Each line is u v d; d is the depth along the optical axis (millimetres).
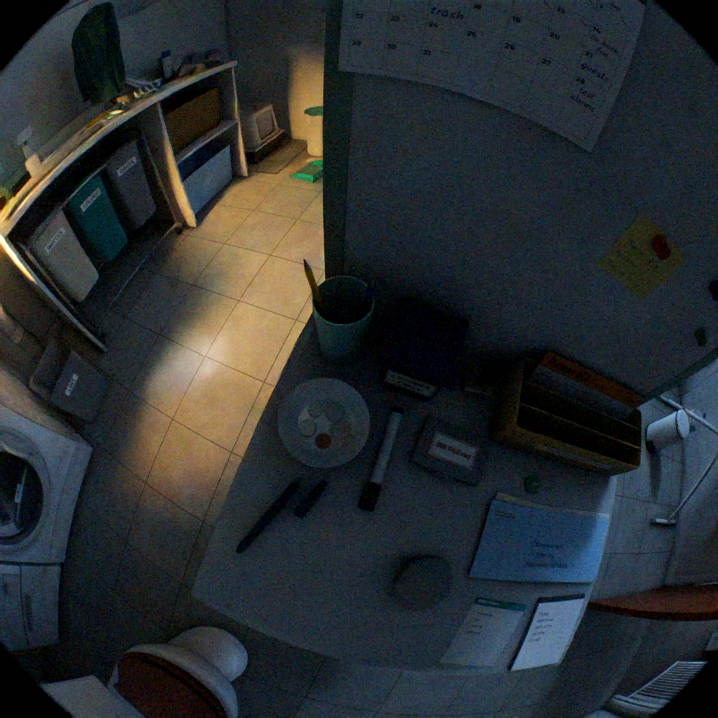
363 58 138
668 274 172
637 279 200
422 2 86
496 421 376
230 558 291
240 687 592
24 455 477
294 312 1336
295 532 316
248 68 1496
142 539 843
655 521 918
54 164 484
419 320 346
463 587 292
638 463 303
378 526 326
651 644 493
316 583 289
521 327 335
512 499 342
